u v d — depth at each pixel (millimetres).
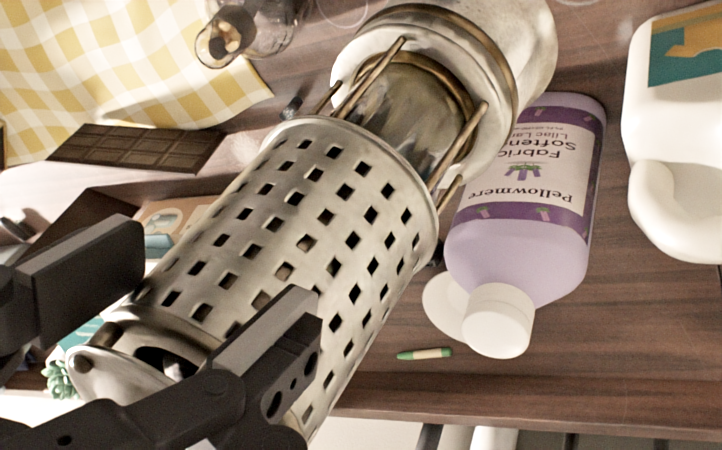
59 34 701
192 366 196
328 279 200
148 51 676
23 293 167
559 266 431
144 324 186
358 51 282
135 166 678
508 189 475
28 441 117
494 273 431
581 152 498
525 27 289
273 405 158
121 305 194
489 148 282
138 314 186
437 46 262
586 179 480
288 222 204
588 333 719
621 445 786
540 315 725
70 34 697
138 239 197
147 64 687
